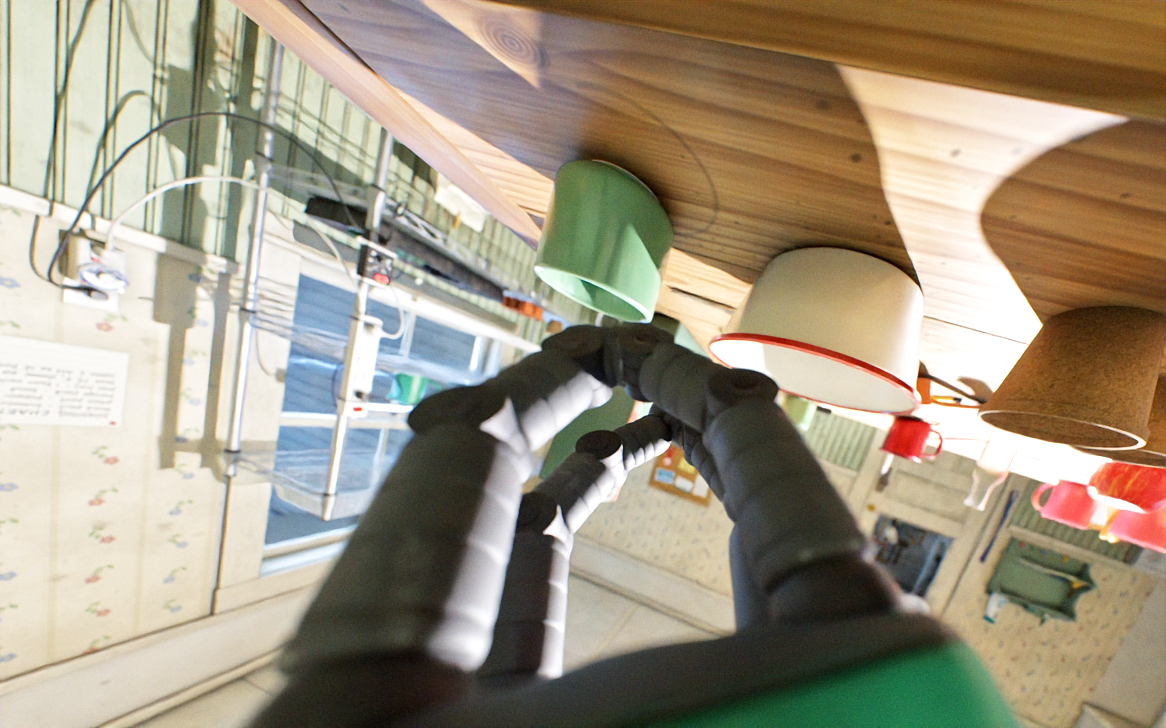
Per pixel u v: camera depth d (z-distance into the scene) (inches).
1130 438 8.04
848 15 4.63
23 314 30.63
